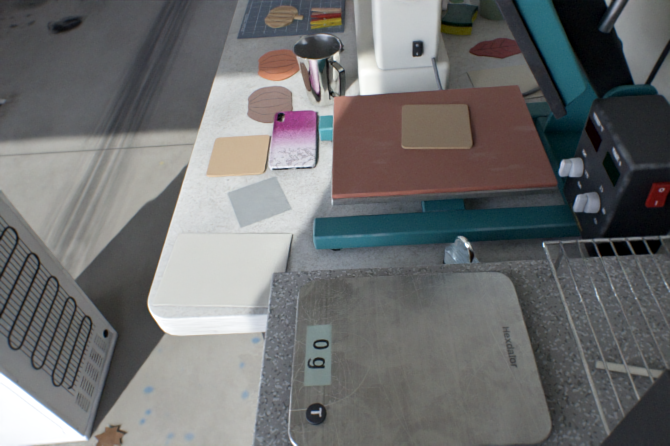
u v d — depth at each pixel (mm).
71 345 1267
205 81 2432
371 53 957
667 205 572
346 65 1068
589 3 558
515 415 420
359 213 784
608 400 440
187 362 1452
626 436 228
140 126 2228
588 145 630
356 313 495
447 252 676
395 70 921
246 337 1492
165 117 2259
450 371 449
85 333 1357
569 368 461
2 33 2928
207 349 1475
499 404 426
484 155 711
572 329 436
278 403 460
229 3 2974
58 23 2959
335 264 722
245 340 1486
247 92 1028
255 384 1393
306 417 429
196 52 2622
